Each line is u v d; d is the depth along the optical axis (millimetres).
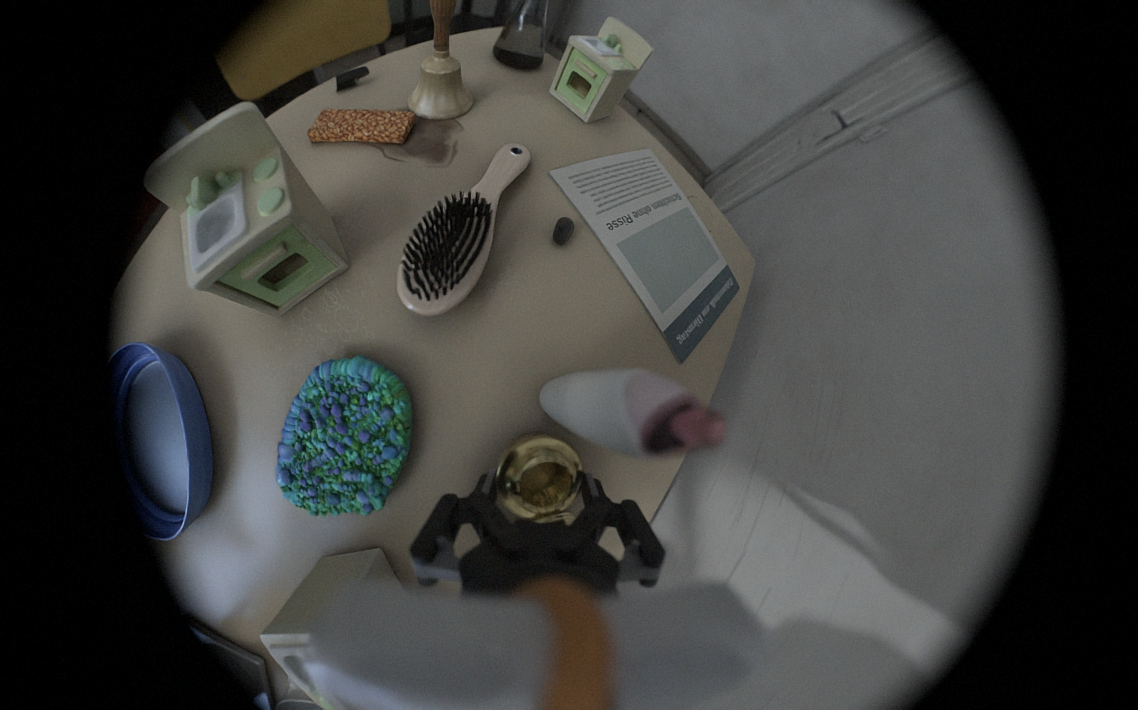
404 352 176
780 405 263
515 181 231
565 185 252
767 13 529
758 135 1205
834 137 453
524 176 236
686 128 1461
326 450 121
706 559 207
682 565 221
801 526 158
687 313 309
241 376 103
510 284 220
